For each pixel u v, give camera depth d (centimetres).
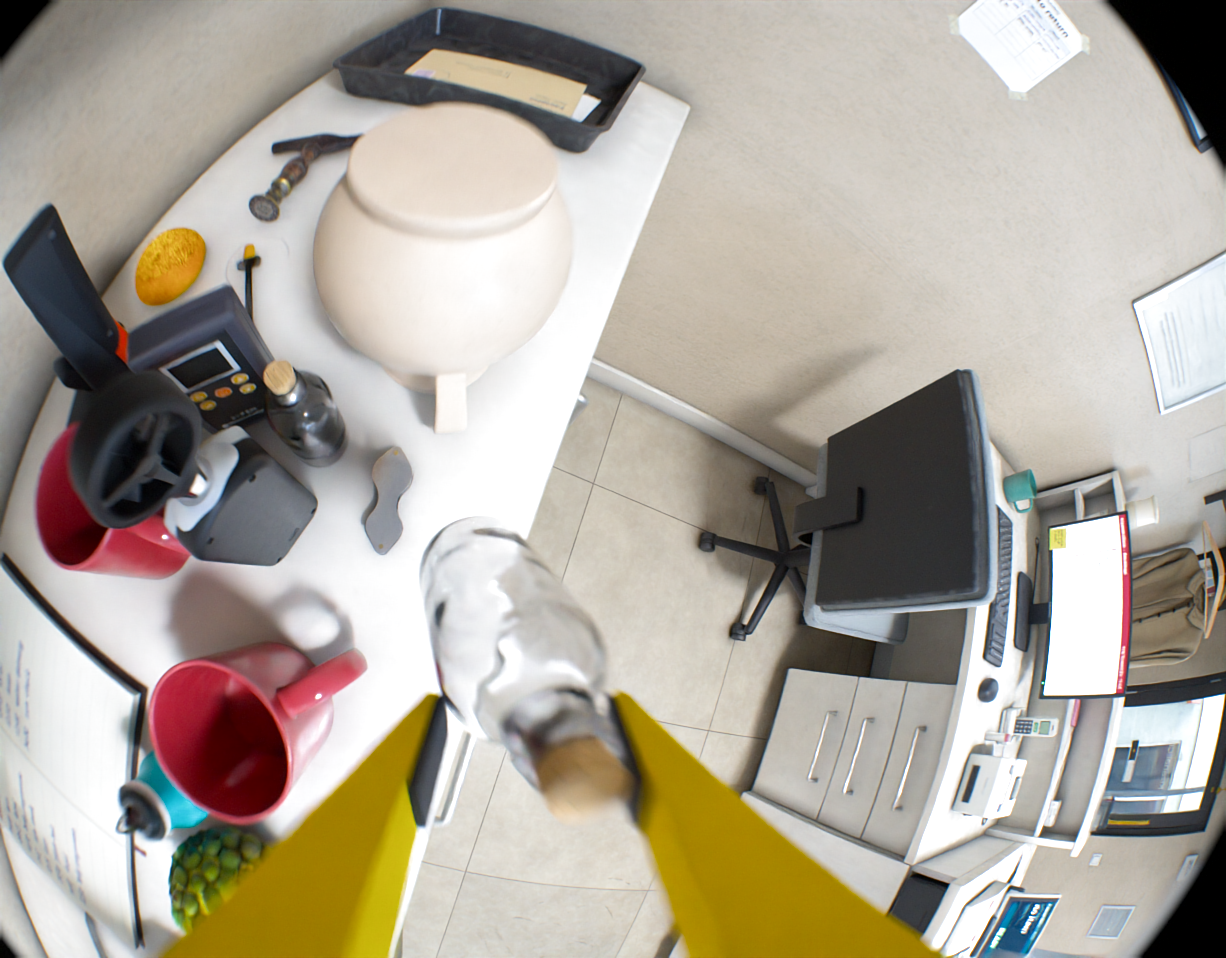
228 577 23.3
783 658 139.5
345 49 33.1
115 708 16.9
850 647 150.4
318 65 31.4
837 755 96.1
